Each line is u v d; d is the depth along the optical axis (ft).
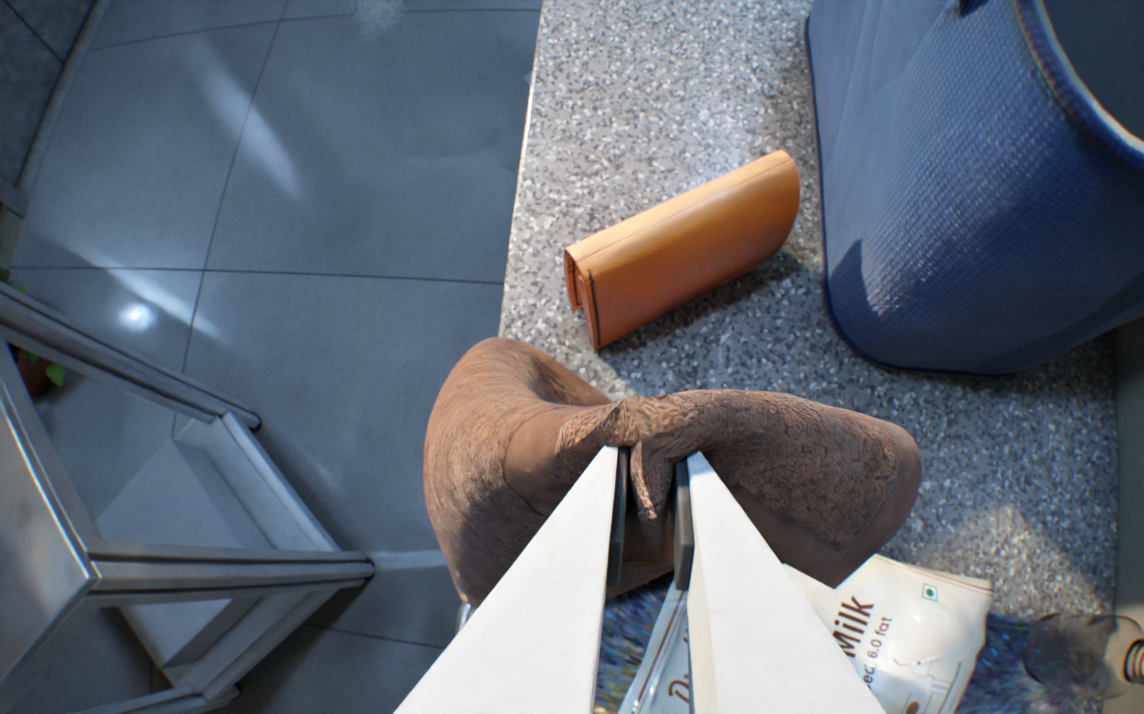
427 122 4.368
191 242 4.277
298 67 4.558
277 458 3.908
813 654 0.237
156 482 3.070
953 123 0.659
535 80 1.308
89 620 3.714
